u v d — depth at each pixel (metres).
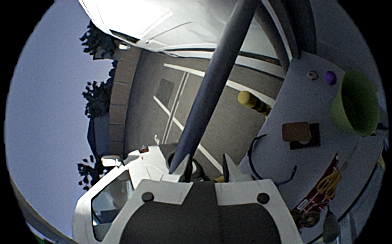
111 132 11.067
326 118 0.195
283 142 0.306
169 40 1.489
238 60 1.330
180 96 3.145
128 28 1.151
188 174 0.097
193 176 2.139
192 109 0.214
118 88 9.316
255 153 0.380
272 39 0.213
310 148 0.236
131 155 1.951
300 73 0.246
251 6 0.115
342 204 0.102
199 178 2.105
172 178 0.075
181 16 0.632
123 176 1.513
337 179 0.143
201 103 0.199
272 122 0.335
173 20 0.732
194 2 0.417
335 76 0.134
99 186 1.191
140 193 0.051
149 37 1.475
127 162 1.772
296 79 0.260
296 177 0.262
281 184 0.297
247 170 0.399
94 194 1.056
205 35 0.938
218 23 0.606
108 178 1.366
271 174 0.329
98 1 0.307
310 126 0.238
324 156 0.197
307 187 0.227
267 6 0.249
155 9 0.574
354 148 0.107
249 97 0.750
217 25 0.642
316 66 0.196
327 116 0.192
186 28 0.881
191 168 0.114
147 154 2.162
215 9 0.450
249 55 0.953
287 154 0.294
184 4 0.450
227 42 0.154
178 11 0.556
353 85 0.074
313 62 0.200
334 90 0.161
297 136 0.249
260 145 0.367
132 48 7.969
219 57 0.167
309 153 0.238
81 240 0.452
